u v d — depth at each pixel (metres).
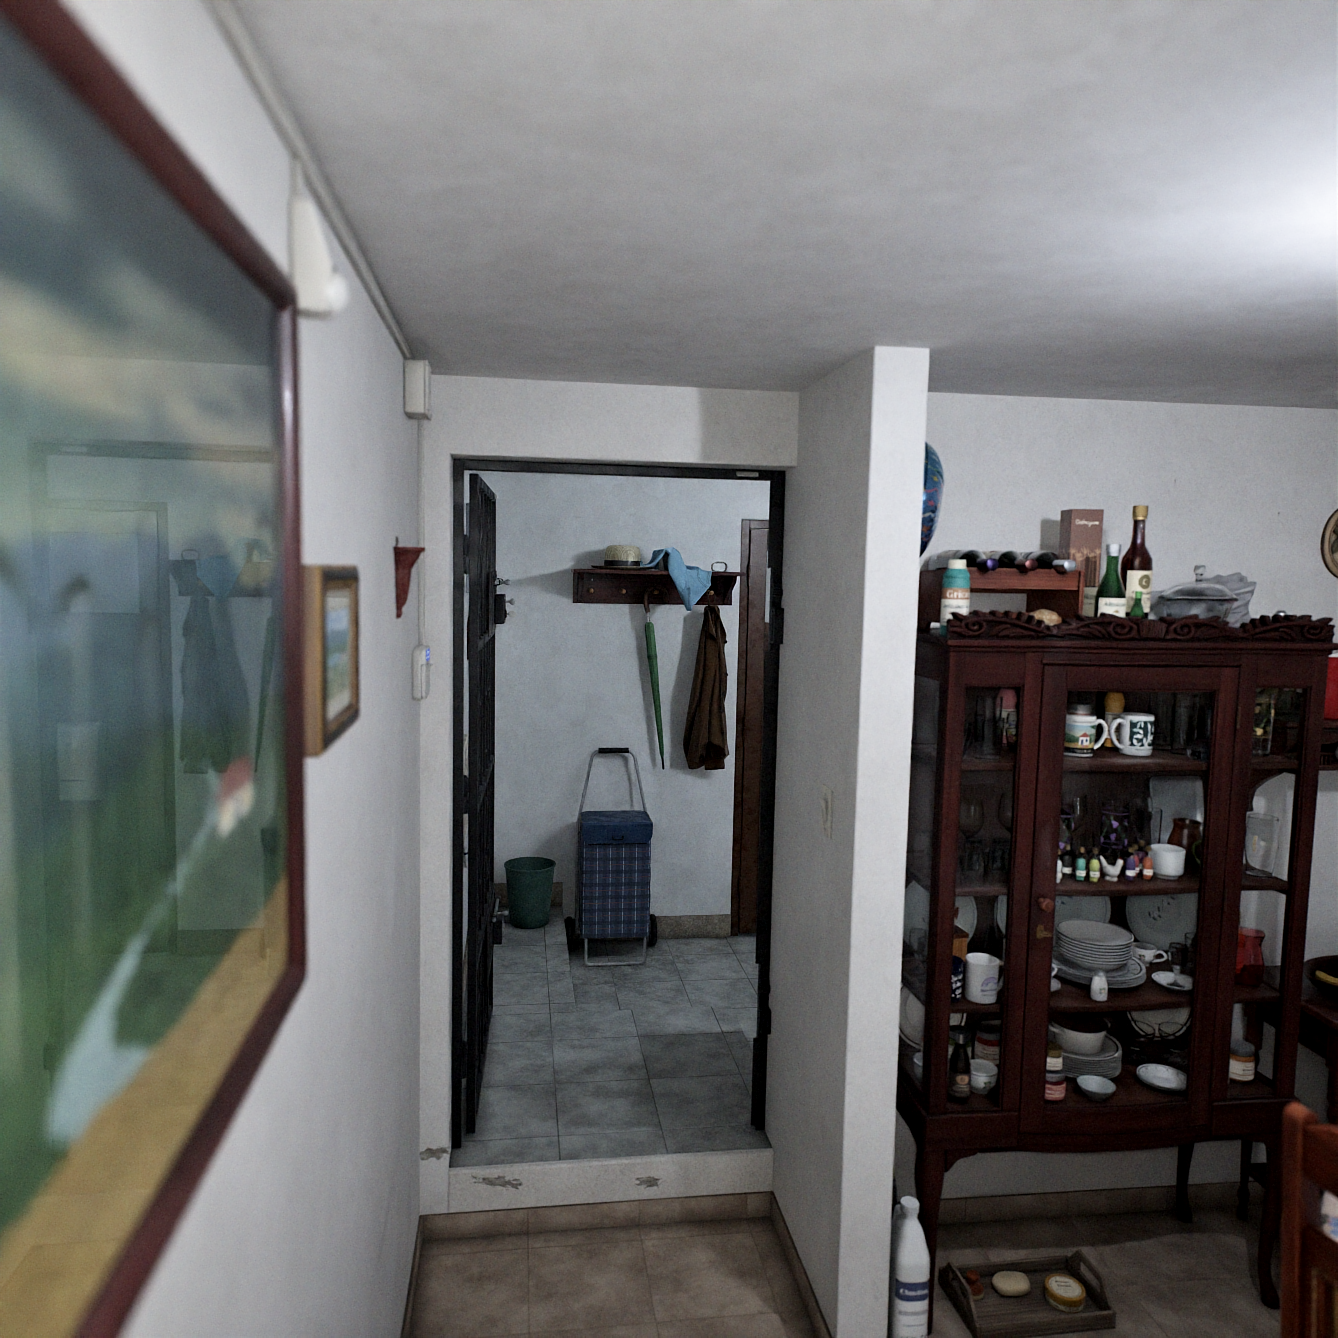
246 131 0.952
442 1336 2.455
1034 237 1.437
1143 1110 2.498
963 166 1.192
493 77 1.000
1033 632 2.355
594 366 2.422
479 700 3.004
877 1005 2.290
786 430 2.719
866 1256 2.346
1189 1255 2.813
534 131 1.120
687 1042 3.574
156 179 0.683
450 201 1.342
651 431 2.670
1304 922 2.531
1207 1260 2.796
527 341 2.167
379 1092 1.931
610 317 1.942
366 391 1.692
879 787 2.240
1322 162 1.171
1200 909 2.483
